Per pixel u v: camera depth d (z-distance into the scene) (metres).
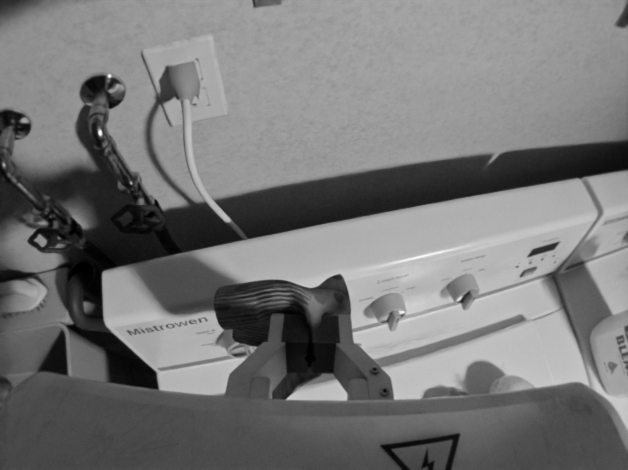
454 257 0.425
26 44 0.246
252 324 0.150
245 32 0.318
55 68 0.283
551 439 0.082
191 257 0.404
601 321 0.526
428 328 0.543
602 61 0.418
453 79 0.433
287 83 0.394
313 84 0.403
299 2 0.299
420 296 0.488
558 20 0.345
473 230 0.425
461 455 0.082
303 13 0.311
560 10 0.329
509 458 0.080
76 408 0.091
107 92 0.324
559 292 0.577
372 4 0.314
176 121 0.397
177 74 0.318
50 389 0.095
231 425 0.092
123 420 0.090
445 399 0.099
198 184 0.377
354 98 0.439
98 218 0.534
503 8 0.329
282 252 0.409
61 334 0.632
